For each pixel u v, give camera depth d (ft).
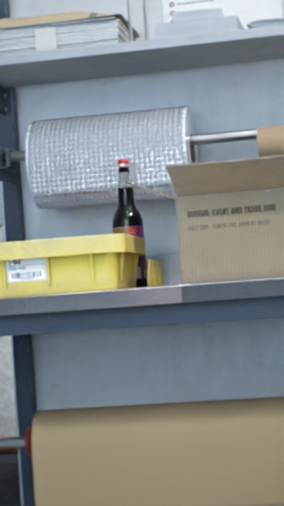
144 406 8.194
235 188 7.763
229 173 7.616
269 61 9.833
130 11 9.054
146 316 7.588
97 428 8.113
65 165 9.156
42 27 9.143
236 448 7.918
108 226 10.030
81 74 9.703
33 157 9.200
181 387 9.880
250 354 9.787
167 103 9.973
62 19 9.131
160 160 9.034
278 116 9.806
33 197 9.319
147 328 9.945
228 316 7.496
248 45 9.042
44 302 7.523
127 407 8.214
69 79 9.878
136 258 8.415
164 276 9.853
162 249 9.943
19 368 9.963
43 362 10.094
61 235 10.100
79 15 9.132
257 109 9.839
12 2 10.239
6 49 9.171
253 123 9.841
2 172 9.566
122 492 8.046
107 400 9.986
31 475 9.917
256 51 9.284
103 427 8.108
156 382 9.918
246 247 7.771
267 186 7.729
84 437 8.111
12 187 10.021
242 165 7.532
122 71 9.699
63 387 10.056
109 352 9.996
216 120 9.896
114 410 8.197
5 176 9.638
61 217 10.104
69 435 8.134
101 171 9.122
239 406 8.018
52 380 10.075
